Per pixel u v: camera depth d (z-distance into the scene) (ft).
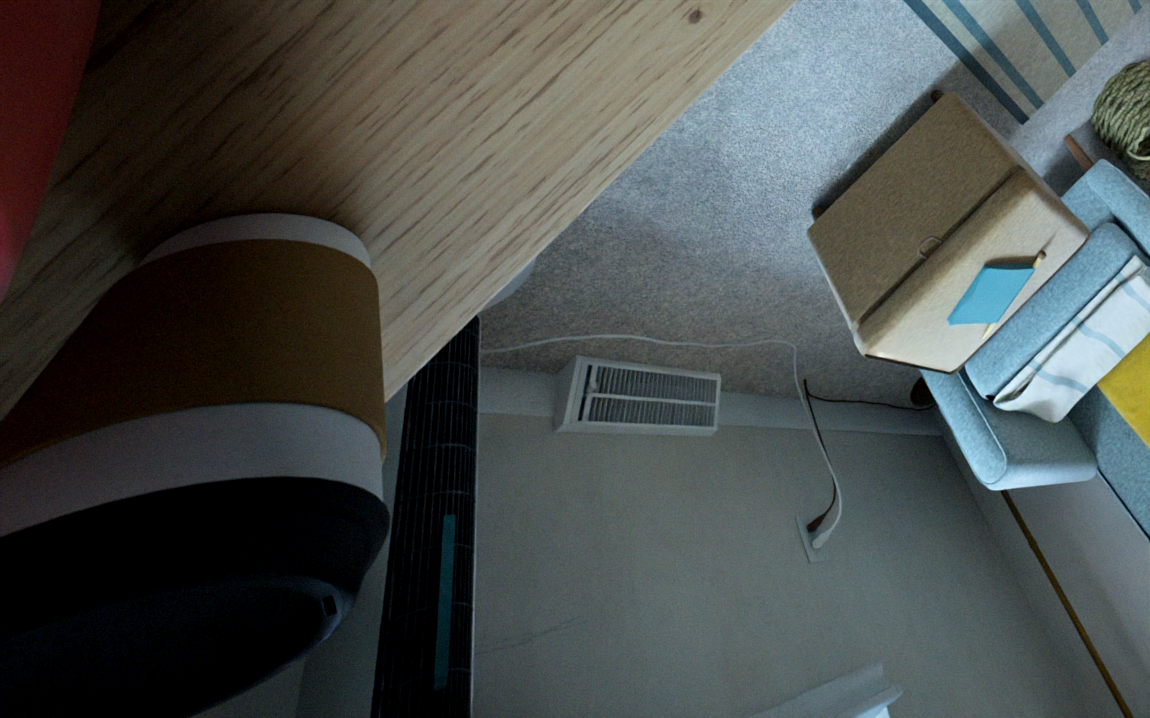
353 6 0.523
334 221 0.605
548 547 3.367
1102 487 6.778
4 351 0.520
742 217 4.300
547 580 3.246
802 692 3.876
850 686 4.124
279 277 0.511
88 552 0.341
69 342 0.446
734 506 4.531
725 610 3.884
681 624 3.611
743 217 4.305
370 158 0.593
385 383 0.731
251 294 0.488
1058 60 5.306
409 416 2.464
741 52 0.751
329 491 0.422
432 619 2.030
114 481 0.365
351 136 0.574
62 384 0.408
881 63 4.231
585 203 0.747
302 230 0.565
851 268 4.107
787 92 3.926
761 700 3.643
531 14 0.601
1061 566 6.599
